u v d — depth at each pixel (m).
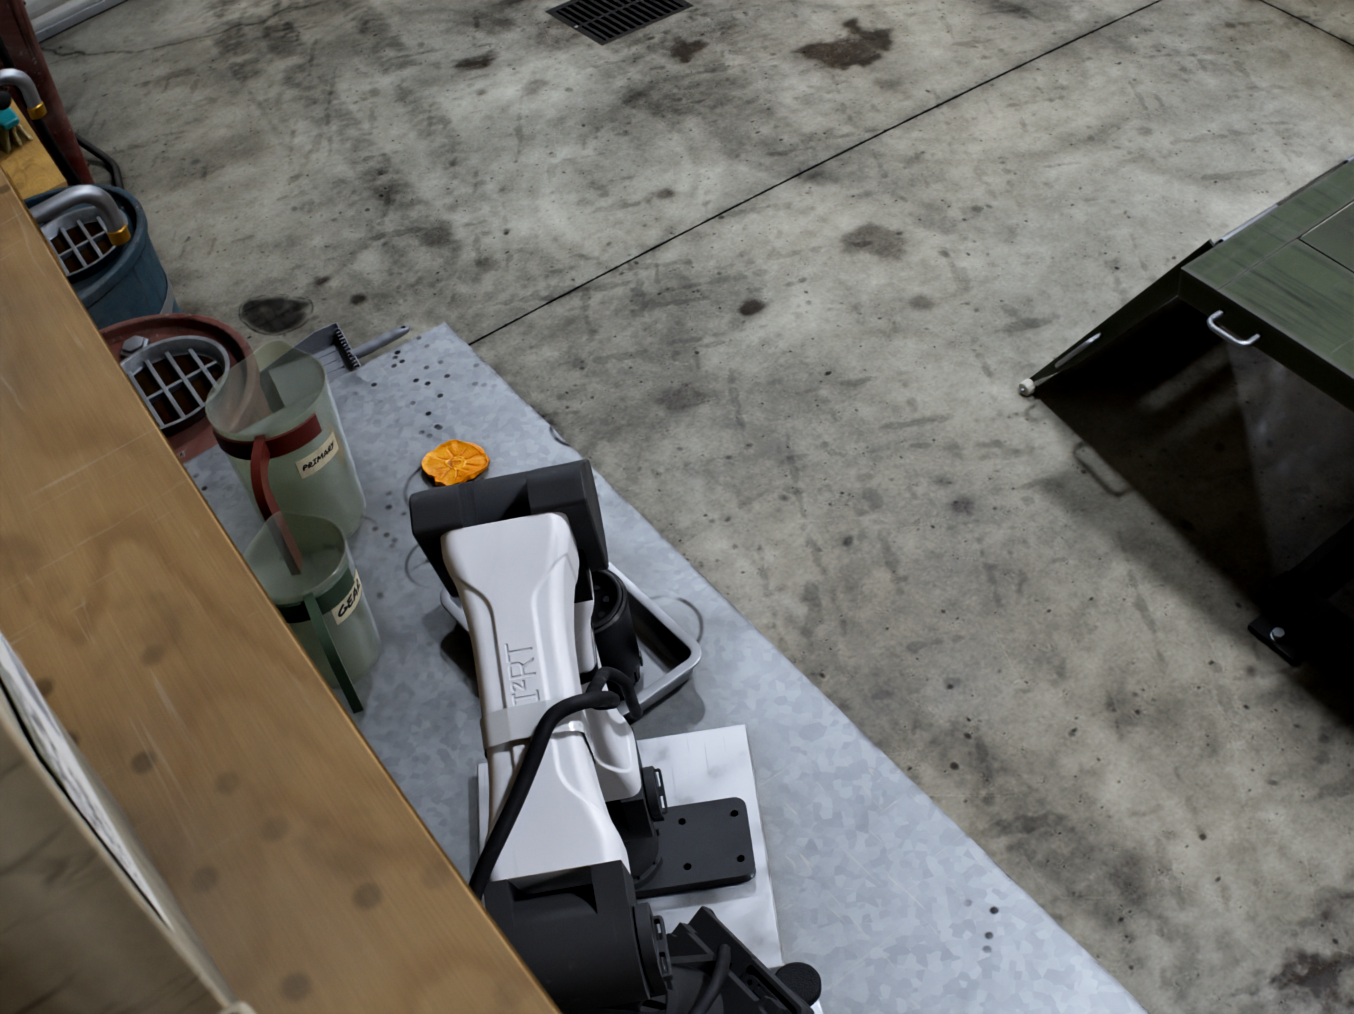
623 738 0.983
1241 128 3.261
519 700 0.718
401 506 1.442
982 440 2.670
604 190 3.370
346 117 3.775
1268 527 2.441
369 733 1.257
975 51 3.611
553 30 3.949
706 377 2.881
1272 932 1.938
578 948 0.671
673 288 3.086
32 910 0.208
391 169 3.561
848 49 3.683
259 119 3.842
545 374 2.949
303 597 1.201
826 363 2.865
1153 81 3.435
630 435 2.796
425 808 1.197
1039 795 2.153
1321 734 2.146
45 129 3.100
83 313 0.459
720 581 2.522
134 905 0.222
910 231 3.122
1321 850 2.012
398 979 0.286
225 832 0.315
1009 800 2.155
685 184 3.345
